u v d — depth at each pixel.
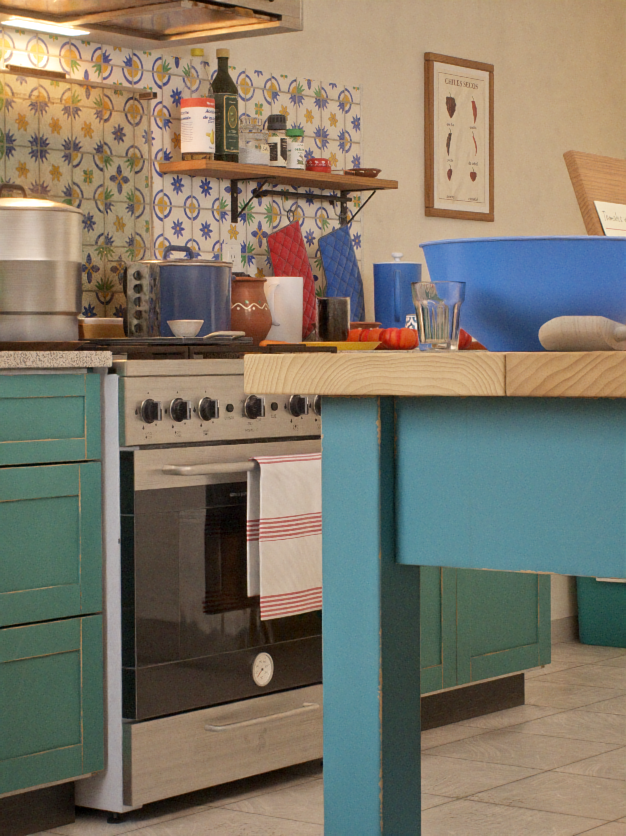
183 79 5.016
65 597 3.868
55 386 3.839
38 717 3.824
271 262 5.183
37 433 3.812
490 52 6.119
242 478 4.167
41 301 4.128
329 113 5.487
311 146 5.426
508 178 6.208
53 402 3.844
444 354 1.686
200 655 4.090
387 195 5.710
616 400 1.684
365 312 5.634
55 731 3.860
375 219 5.666
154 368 3.980
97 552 3.935
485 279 1.821
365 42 5.618
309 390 1.769
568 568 1.715
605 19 6.663
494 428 1.755
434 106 5.859
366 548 1.812
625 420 1.679
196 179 5.060
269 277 5.011
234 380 4.176
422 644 4.825
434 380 1.692
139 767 3.951
